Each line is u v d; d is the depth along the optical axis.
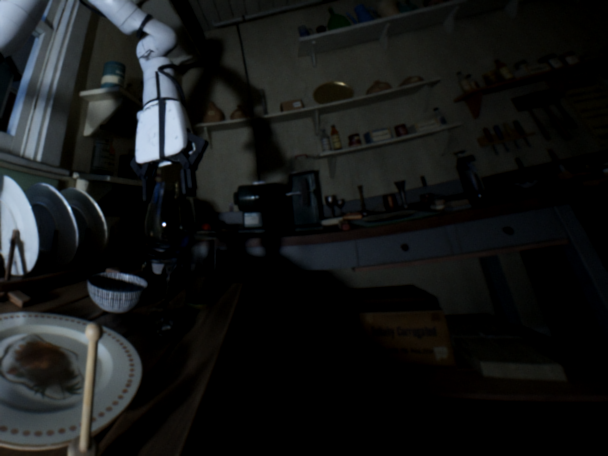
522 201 0.364
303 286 1.001
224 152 1.791
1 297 0.248
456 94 1.020
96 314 0.254
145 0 1.471
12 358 0.131
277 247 0.848
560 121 0.547
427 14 1.215
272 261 0.822
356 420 0.342
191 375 0.137
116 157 1.121
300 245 0.803
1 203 0.356
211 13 2.269
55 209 0.415
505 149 0.701
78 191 0.520
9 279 0.268
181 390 0.119
